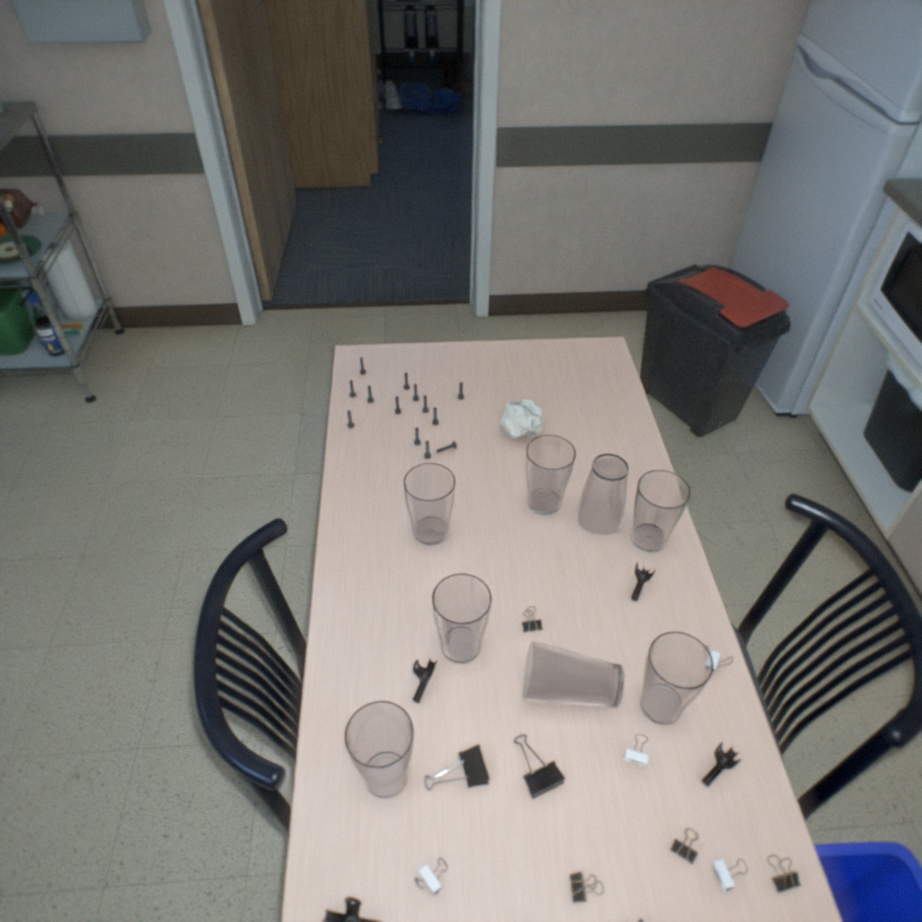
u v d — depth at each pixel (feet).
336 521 4.503
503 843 3.225
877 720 6.144
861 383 8.014
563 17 7.669
